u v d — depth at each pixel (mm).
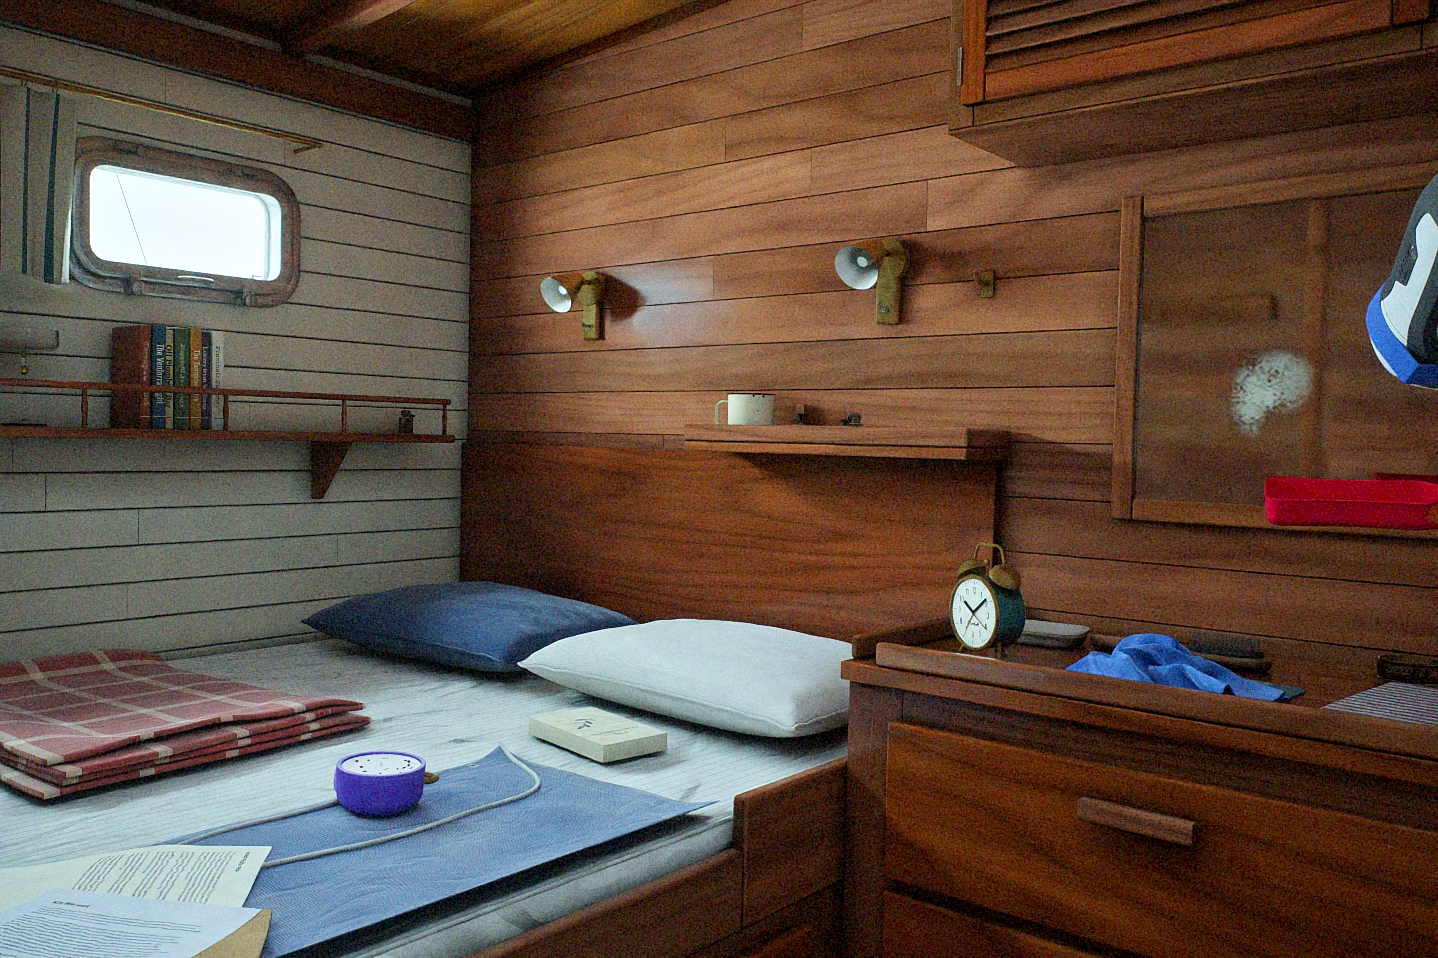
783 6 2141
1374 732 1097
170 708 1688
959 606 1530
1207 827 1200
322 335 2458
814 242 2105
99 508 2127
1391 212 1504
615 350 2438
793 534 2121
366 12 2173
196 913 1033
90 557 2119
